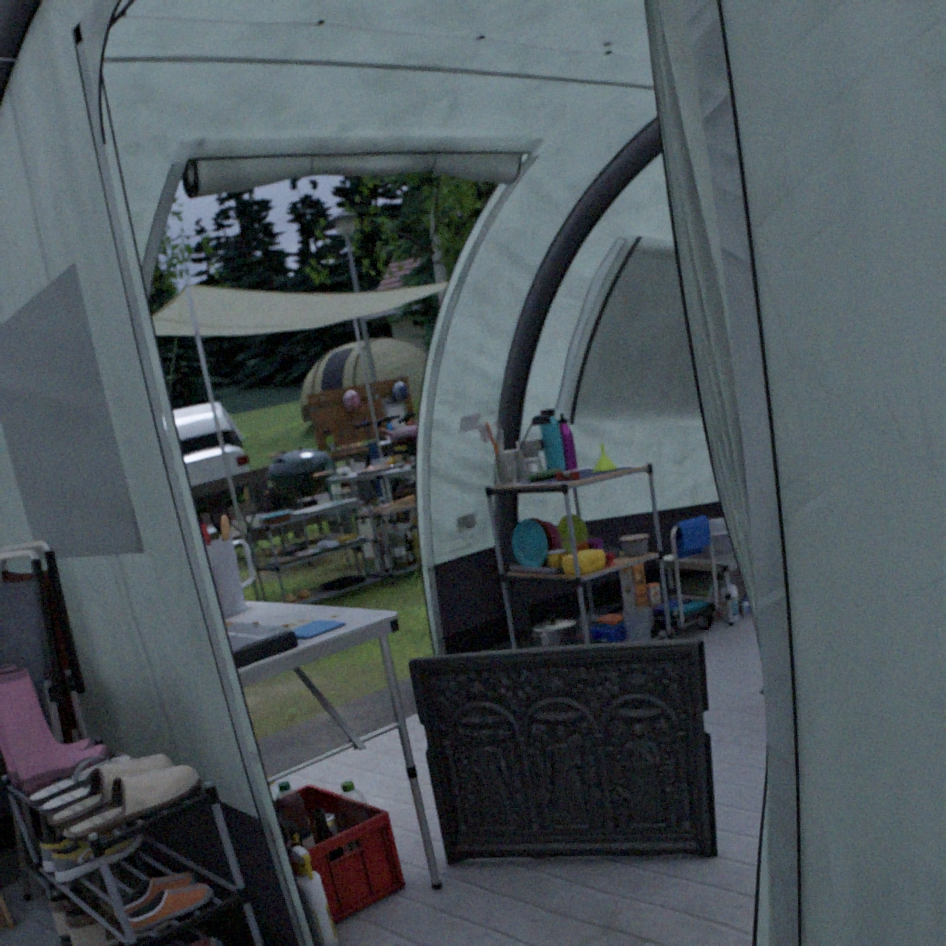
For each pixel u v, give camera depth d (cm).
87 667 247.2
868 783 90.1
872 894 95.3
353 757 358.6
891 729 85.9
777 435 80.0
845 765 91.1
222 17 166.2
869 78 57.8
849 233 65.9
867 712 86.8
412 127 242.8
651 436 457.1
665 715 234.8
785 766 96.1
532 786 252.9
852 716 88.1
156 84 182.3
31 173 157.6
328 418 973.6
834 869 97.5
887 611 80.7
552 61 229.3
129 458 175.7
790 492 81.9
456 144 260.5
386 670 230.1
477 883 257.8
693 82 71.5
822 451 77.7
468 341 367.9
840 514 79.4
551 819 256.5
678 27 68.8
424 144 254.1
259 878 216.3
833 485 78.5
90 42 124.2
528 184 301.1
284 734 398.4
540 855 262.1
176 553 177.6
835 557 81.8
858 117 60.1
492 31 204.5
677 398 441.4
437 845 281.7
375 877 255.6
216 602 176.4
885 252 64.8
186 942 255.0
